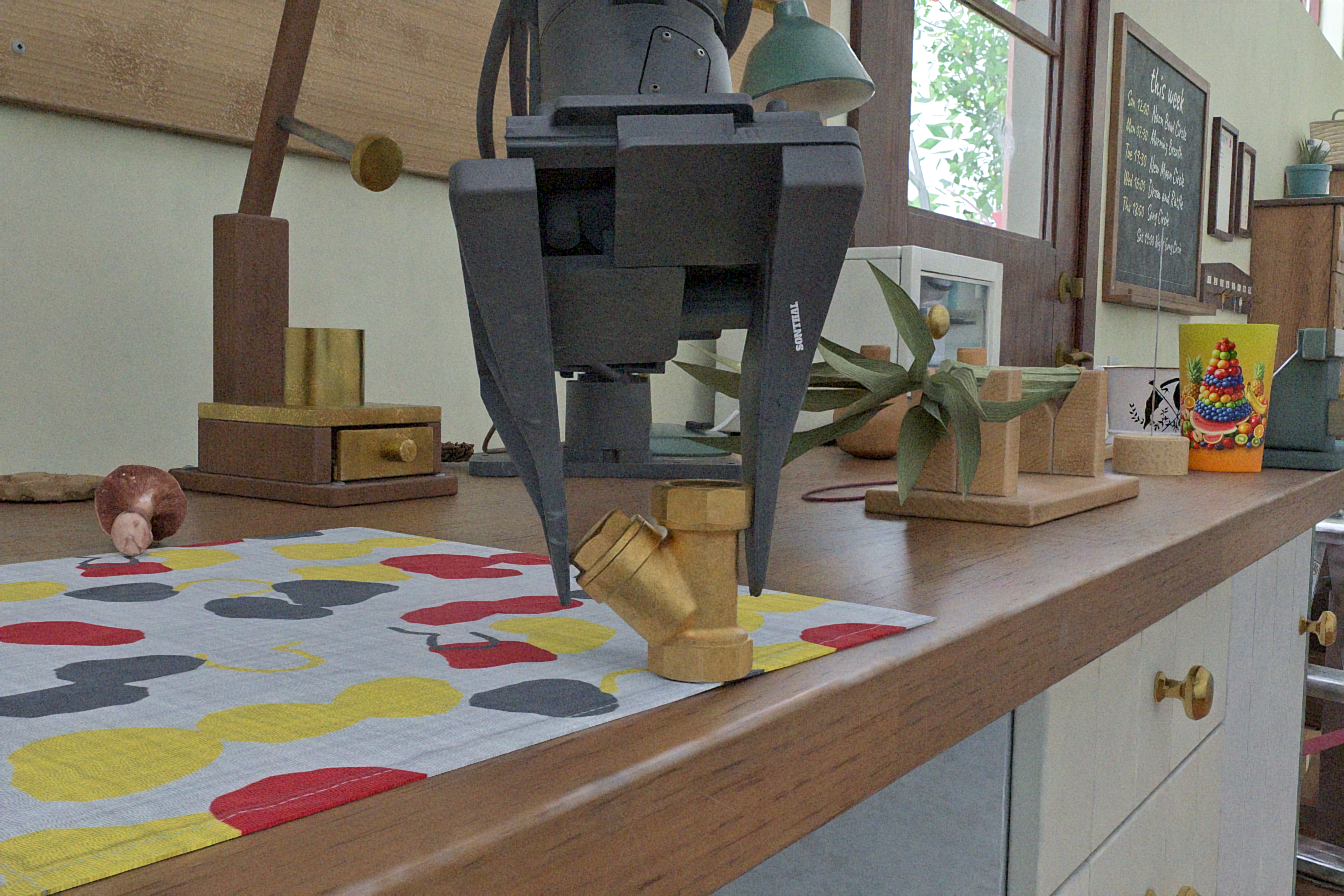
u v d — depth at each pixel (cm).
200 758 27.9
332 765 27.7
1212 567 75.6
